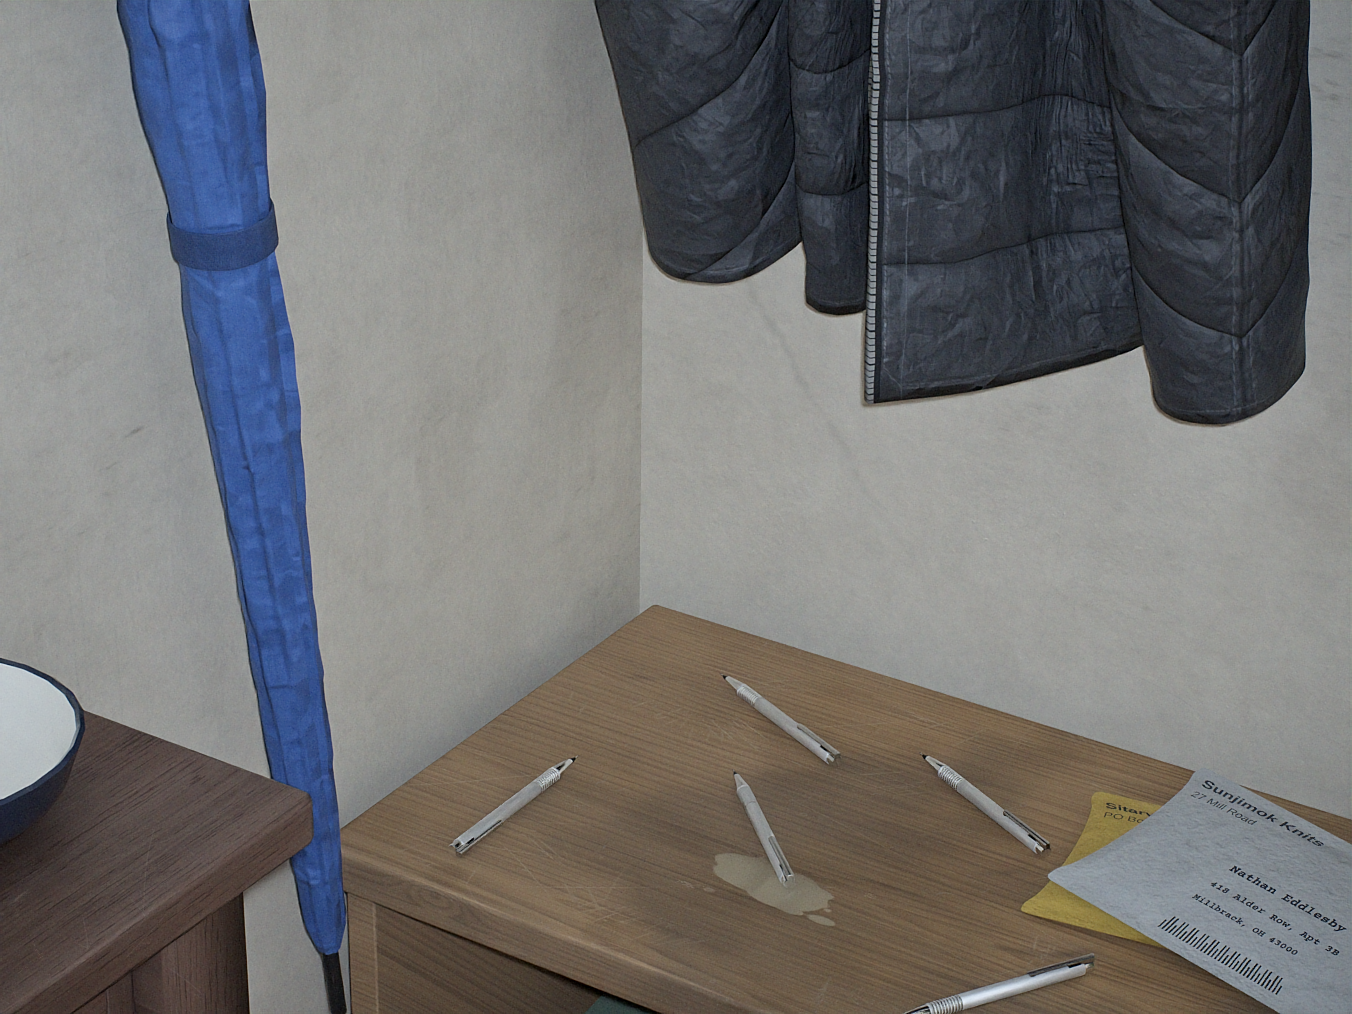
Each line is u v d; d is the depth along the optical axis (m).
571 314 2.046
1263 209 1.667
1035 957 1.766
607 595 2.180
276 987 1.941
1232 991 1.738
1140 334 1.847
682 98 1.848
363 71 1.783
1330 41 1.777
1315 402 1.867
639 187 1.933
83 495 1.662
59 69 1.563
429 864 1.846
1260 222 1.672
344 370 1.840
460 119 1.879
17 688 1.277
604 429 2.120
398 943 1.917
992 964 1.759
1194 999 1.730
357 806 1.970
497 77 1.902
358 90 1.784
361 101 1.789
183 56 1.528
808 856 1.860
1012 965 1.758
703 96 1.845
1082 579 2.007
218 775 1.282
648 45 1.839
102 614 1.701
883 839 1.878
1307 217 1.733
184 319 1.642
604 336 2.089
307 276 1.786
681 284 2.098
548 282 2.011
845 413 2.062
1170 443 1.933
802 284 2.043
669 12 1.819
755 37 1.835
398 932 1.914
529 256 1.984
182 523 1.742
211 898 1.222
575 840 1.873
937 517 2.052
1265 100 1.625
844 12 1.796
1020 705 2.071
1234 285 1.689
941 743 1.984
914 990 1.735
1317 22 1.777
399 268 1.863
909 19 1.705
